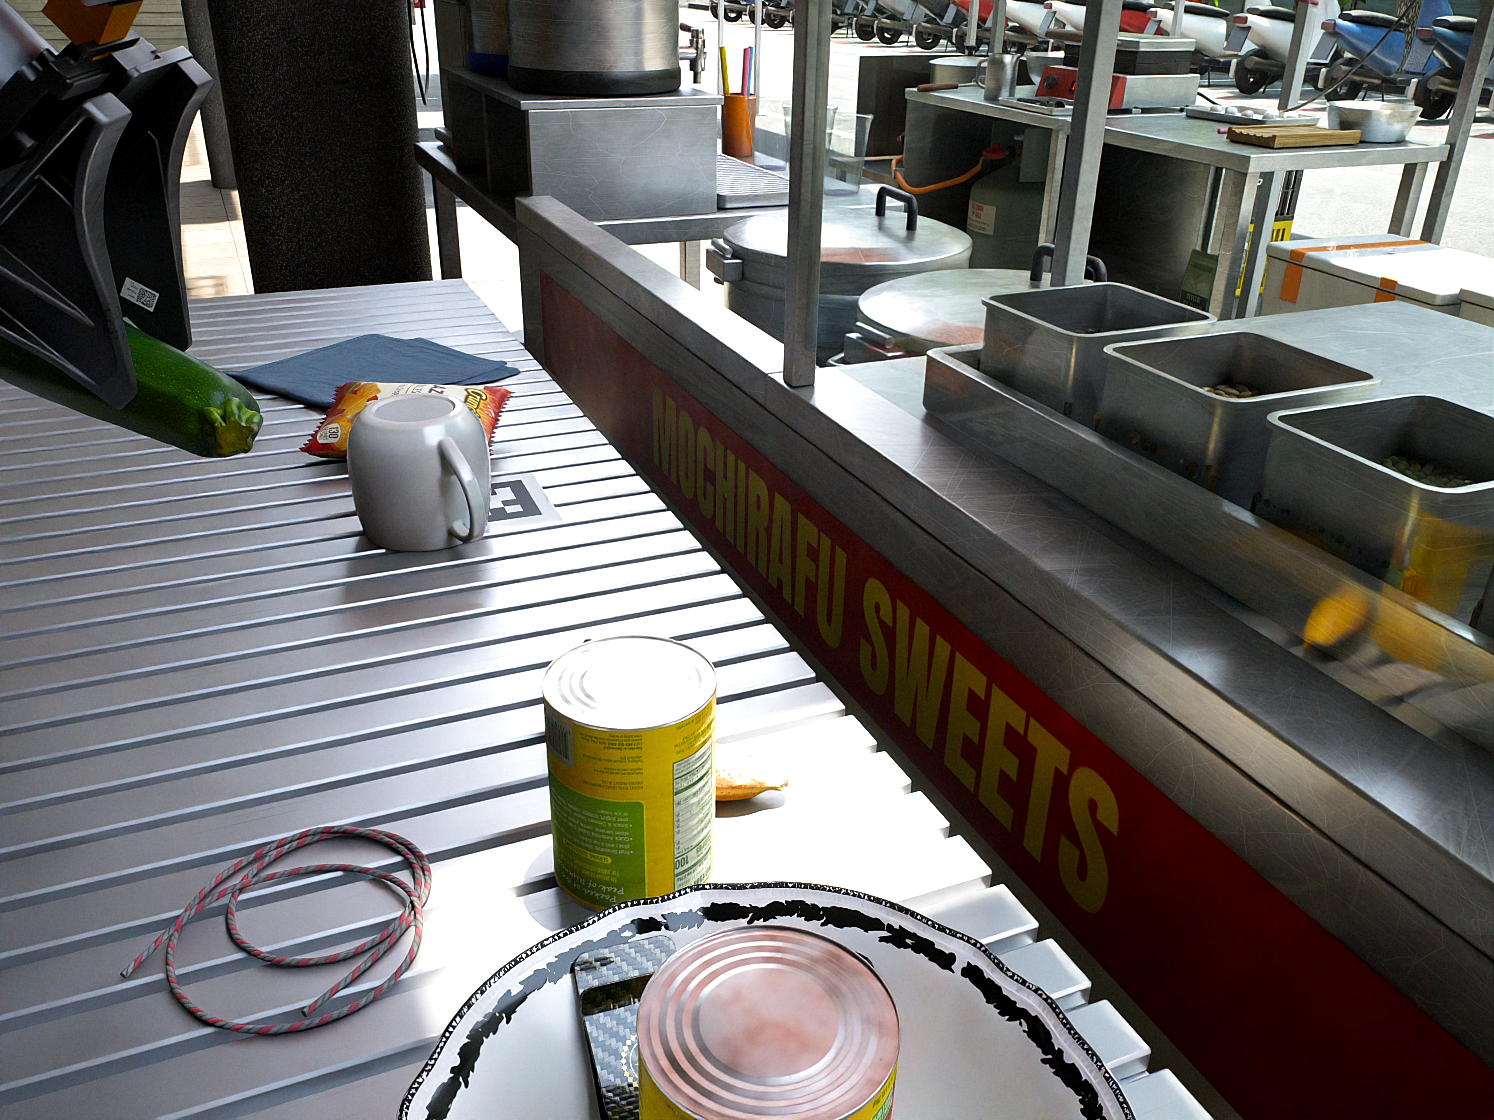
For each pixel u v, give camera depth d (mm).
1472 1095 463
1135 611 623
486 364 1240
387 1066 475
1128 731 619
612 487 974
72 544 863
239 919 534
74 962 510
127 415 503
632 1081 423
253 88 2303
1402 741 523
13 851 574
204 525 895
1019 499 750
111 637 749
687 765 516
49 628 759
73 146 439
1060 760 678
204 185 6429
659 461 1247
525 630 767
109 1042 473
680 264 2723
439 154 2290
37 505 921
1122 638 612
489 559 860
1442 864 460
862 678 892
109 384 487
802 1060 337
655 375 1214
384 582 821
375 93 2388
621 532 899
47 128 465
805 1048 340
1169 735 591
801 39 830
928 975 445
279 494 949
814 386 939
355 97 2376
